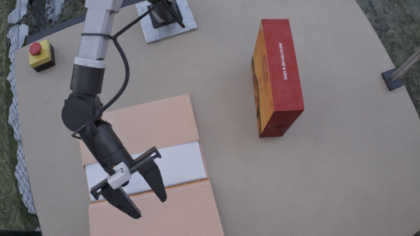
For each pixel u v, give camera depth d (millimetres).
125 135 791
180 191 735
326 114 826
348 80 859
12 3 1697
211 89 845
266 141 801
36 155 780
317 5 943
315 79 858
